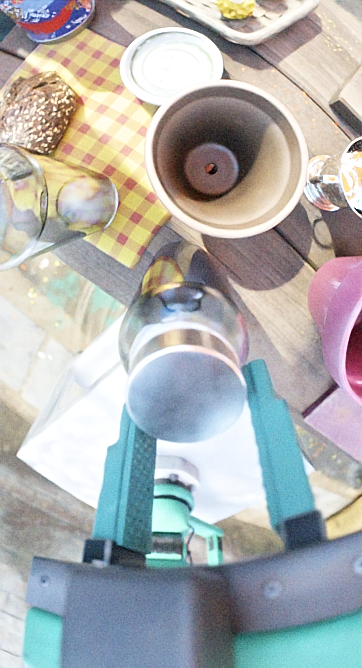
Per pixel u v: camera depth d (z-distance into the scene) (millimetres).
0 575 616
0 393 1259
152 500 106
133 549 82
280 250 290
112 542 77
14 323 1109
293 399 370
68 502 1126
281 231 283
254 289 307
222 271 298
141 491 102
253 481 698
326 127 235
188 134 207
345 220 277
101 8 164
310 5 144
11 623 472
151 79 205
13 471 1045
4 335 1129
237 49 198
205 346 97
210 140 233
